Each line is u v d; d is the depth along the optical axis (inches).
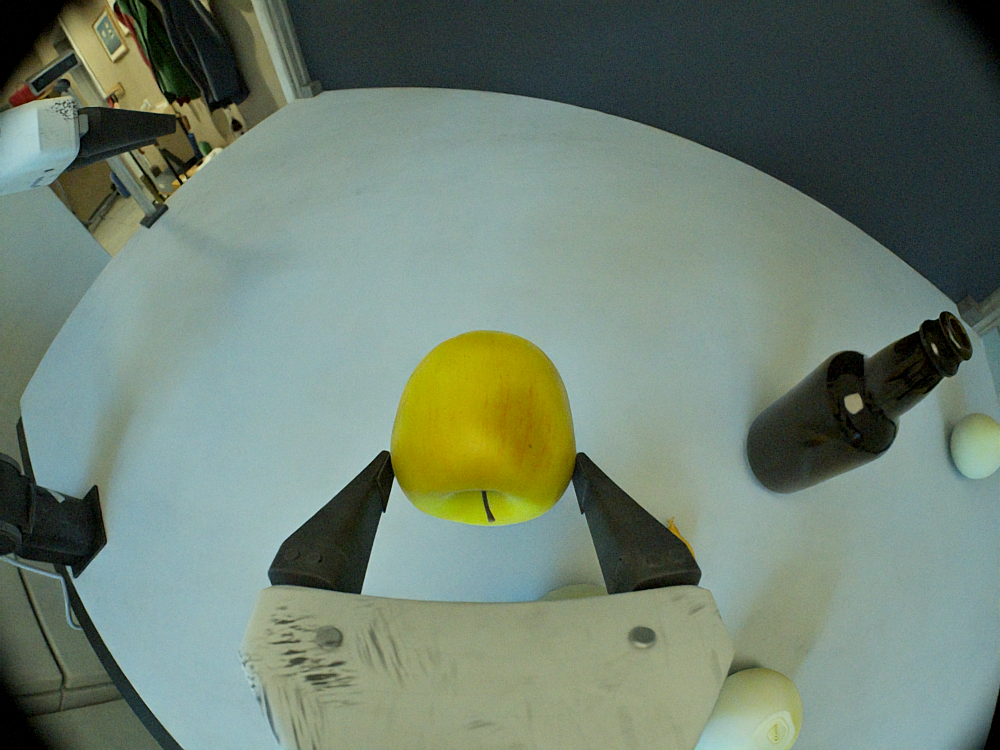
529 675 2.26
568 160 16.56
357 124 19.92
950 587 6.85
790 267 13.69
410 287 12.88
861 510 8.94
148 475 9.64
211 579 8.29
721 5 10.12
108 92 45.21
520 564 9.01
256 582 8.43
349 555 3.75
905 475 9.27
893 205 13.06
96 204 92.26
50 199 14.36
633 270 13.16
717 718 5.50
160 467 9.82
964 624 5.91
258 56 35.82
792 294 12.96
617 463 10.14
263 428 10.60
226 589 8.21
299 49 20.60
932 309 13.30
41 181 3.06
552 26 15.28
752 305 12.59
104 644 6.37
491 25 16.33
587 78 17.86
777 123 14.28
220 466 9.98
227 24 29.48
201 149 54.39
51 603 13.28
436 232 14.13
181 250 15.33
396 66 21.19
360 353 11.74
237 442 10.37
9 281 12.85
